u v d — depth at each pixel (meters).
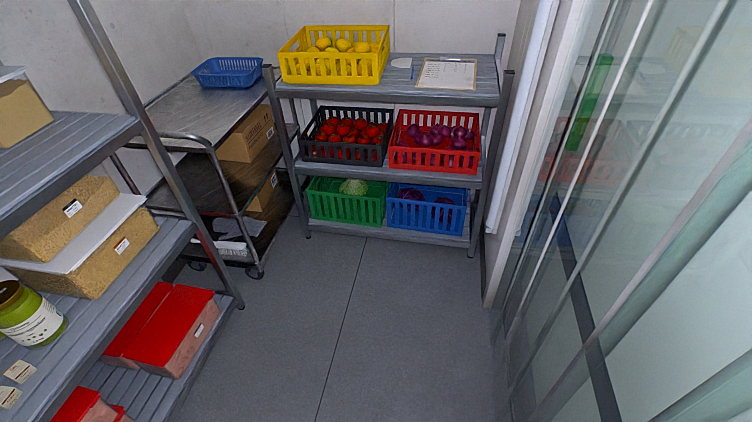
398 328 1.631
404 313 1.687
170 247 1.236
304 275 1.883
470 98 1.329
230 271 1.929
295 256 1.984
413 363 1.509
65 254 1.017
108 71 0.956
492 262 1.540
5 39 1.086
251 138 1.757
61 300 1.088
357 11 1.627
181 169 1.769
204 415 1.399
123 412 1.166
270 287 1.837
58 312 0.993
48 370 0.925
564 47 0.890
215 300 1.653
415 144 1.798
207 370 1.531
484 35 1.589
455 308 1.693
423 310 1.693
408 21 1.613
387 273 1.865
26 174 0.836
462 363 1.498
